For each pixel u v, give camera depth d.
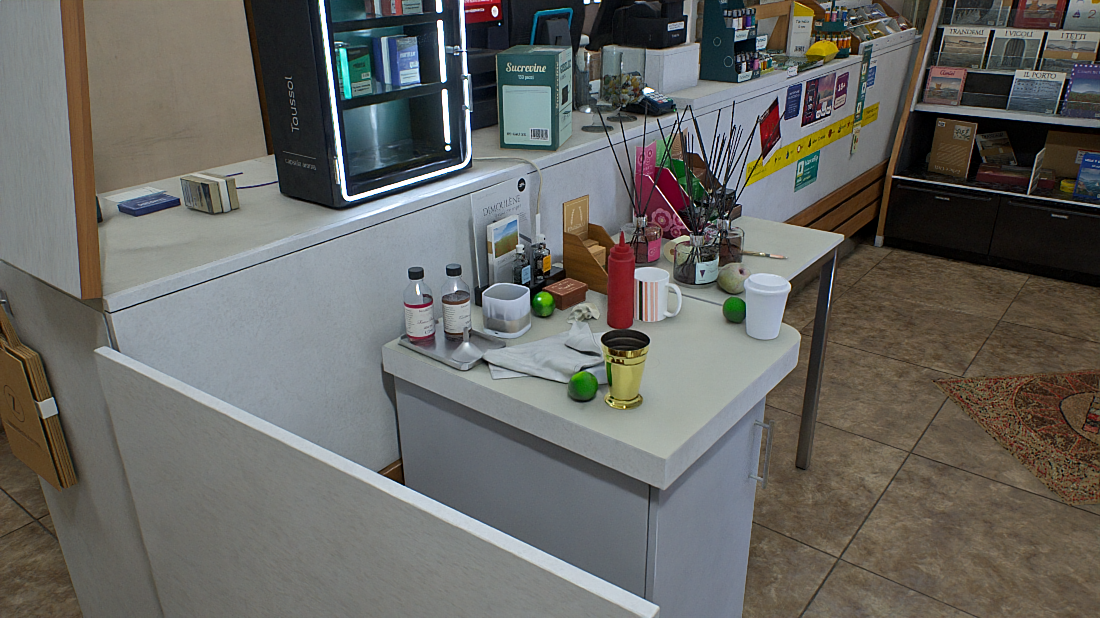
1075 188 3.806
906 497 2.419
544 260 1.859
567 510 1.518
